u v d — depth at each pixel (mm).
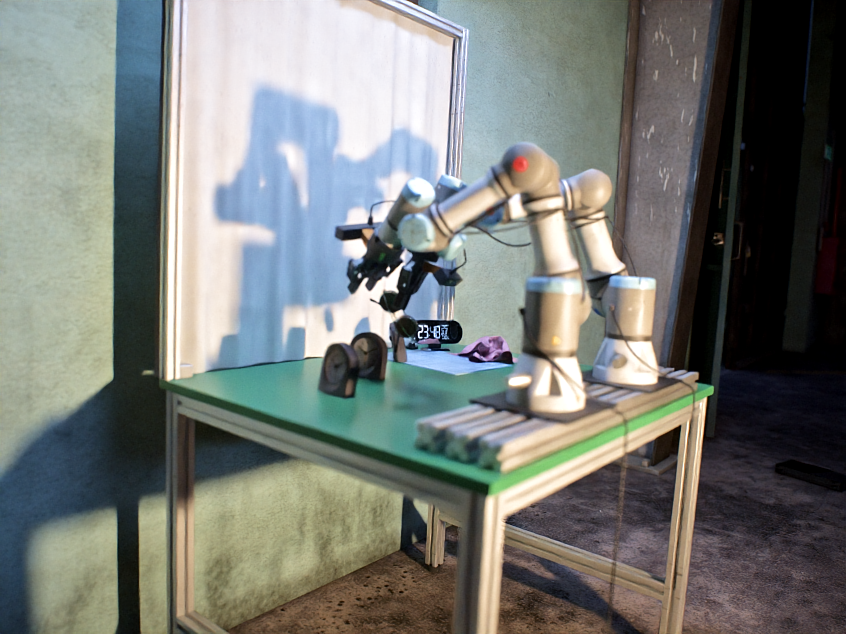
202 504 1634
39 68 1248
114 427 1441
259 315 1569
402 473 964
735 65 3906
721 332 3690
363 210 1770
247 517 1744
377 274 1477
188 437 1370
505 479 880
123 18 1359
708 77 3052
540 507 2685
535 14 2548
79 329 1361
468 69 2264
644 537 2438
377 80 1775
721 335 3691
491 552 903
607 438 1125
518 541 1905
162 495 1547
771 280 7250
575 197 1339
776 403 4869
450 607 1902
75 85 1302
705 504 2793
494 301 2534
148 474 1514
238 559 1735
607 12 3005
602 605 1948
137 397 1475
